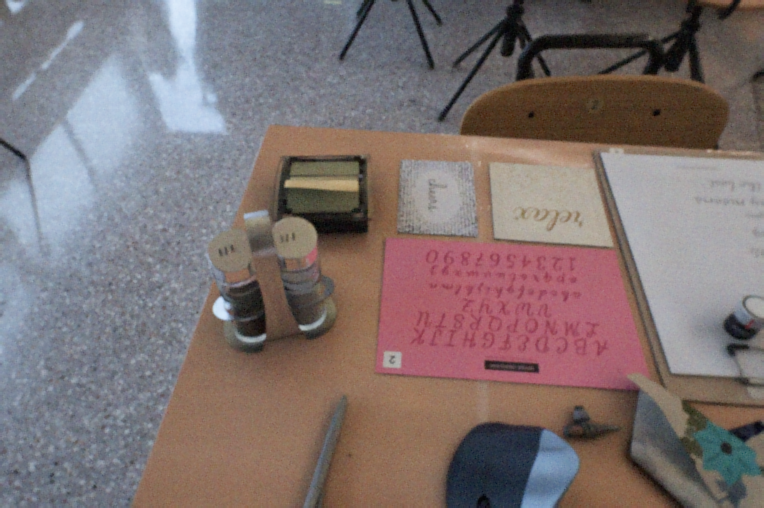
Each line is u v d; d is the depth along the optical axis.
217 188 1.736
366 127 1.952
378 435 0.442
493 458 0.404
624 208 0.609
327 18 2.492
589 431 0.435
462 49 2.318
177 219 1.644
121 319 1.407
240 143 1.887
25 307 1.430
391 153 0.678
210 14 2.509
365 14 2.170
